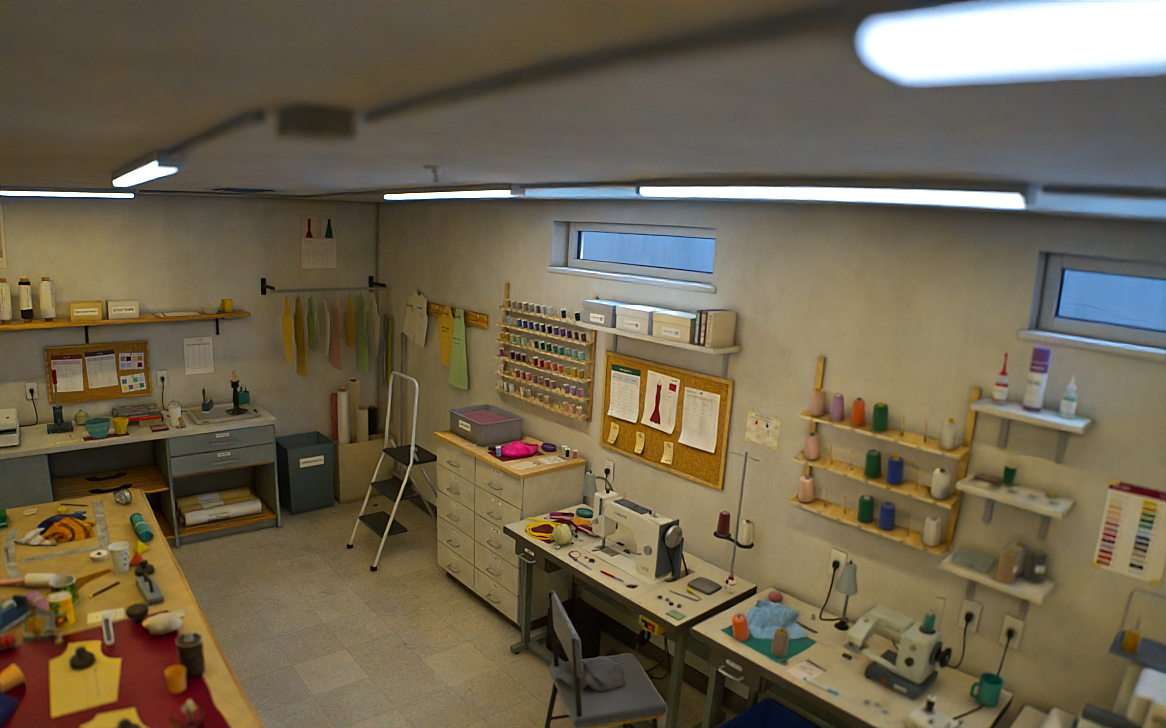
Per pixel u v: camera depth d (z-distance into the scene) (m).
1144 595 1.976
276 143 1.543
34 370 4.310
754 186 1.920
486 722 3.183
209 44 0.653
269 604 4.042
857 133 1.022
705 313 3.041
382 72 0.794
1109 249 1.984
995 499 2.174
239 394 5.175
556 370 4.082
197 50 0.676
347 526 5.233
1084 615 2.120
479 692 3.406
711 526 3.369
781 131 1.074
